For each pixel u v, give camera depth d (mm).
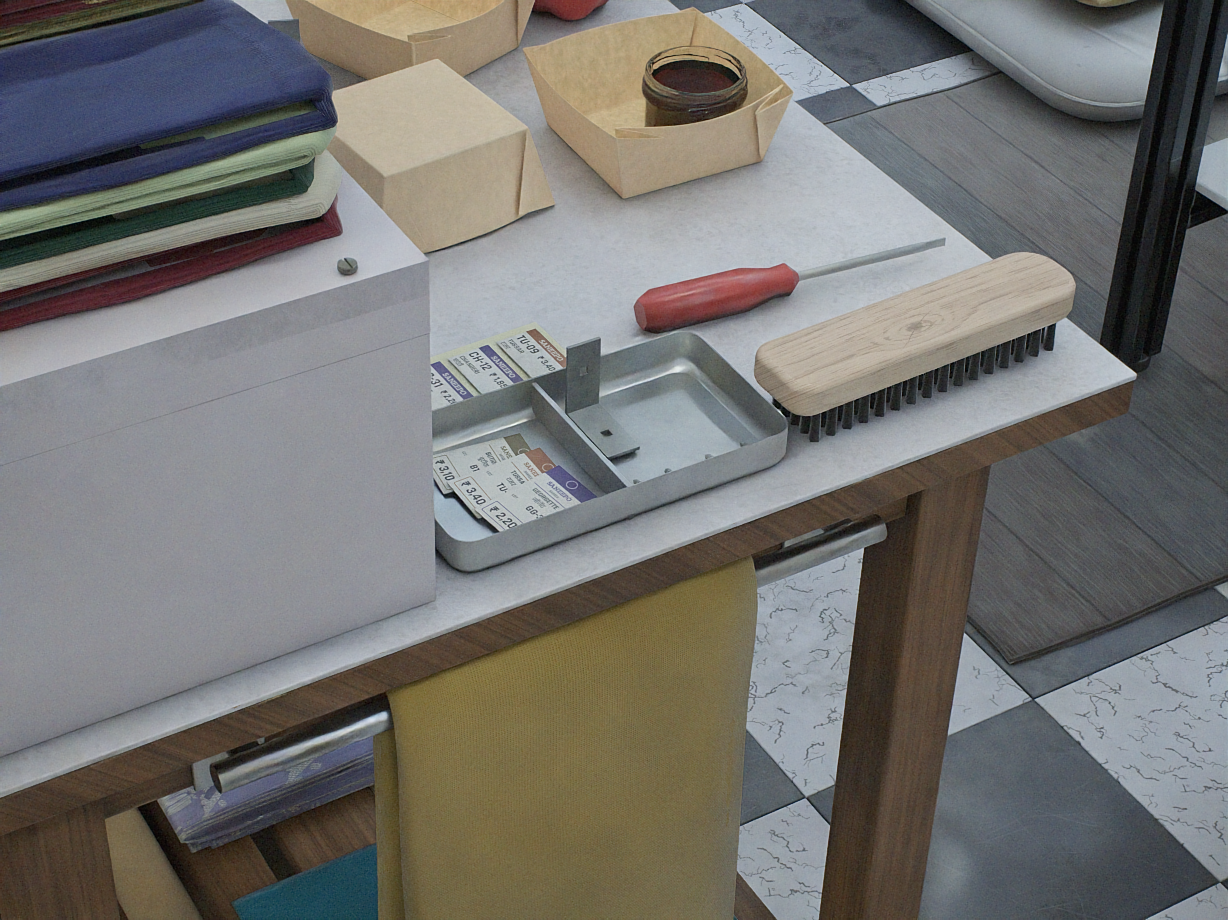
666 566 1216
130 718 1102
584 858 1334
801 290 1392
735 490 1245
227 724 1114
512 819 1287
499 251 1415
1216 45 2322
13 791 1067
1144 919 1968
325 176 1046
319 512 1097
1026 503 2378
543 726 1254
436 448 1262
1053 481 2407
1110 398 1336
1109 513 2369
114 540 1043
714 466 1232
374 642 1146
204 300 1018
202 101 1010
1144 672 2197
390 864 1293
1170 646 2226
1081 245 2750
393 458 1103
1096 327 2621
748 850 2012
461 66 1563
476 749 1237
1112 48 2946
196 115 1002
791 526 1251
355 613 1147
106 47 1044
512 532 1180
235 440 1047
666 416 1290
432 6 1647
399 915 1323
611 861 1348
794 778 2079
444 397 1298
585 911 1360
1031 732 2132
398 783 1224
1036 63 2960
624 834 1342
